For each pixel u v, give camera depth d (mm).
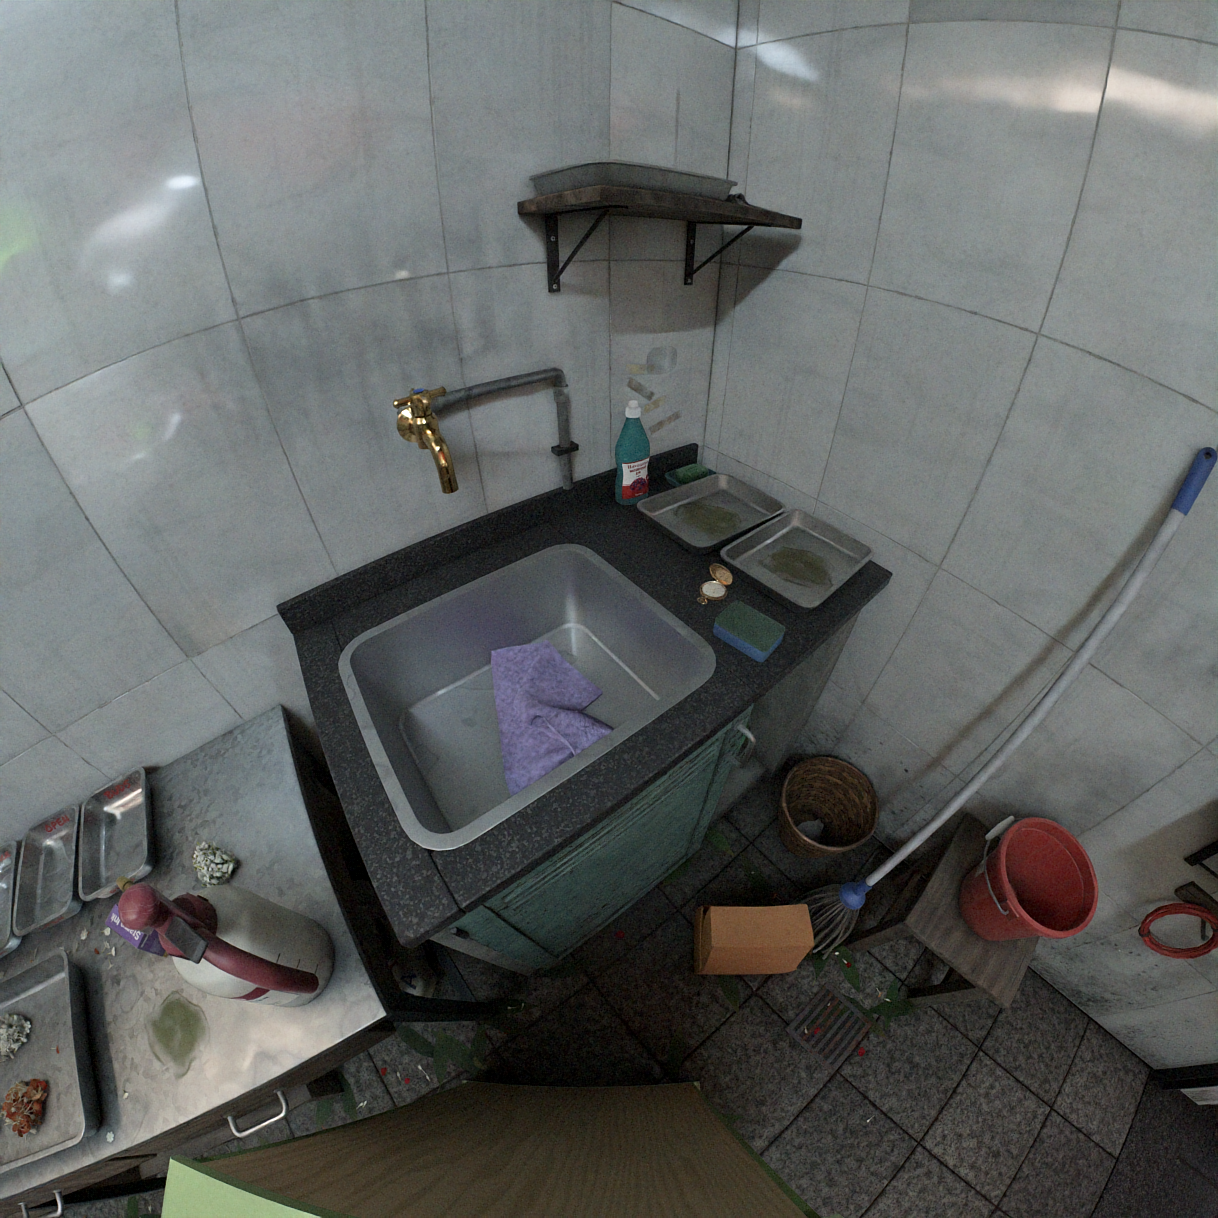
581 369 805
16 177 145
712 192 536
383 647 708
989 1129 612
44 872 400
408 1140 348
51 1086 192
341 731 552
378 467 660
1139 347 389
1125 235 334
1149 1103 516
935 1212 491
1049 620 654
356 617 716
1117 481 487
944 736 932
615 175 445
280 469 554
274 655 688
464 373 669
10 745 374
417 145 419
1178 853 528
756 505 999
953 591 792
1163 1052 559
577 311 729
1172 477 419
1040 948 860
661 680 812
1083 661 539
